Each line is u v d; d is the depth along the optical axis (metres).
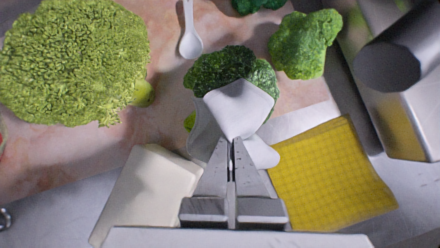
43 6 0.140
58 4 0.142
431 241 1.032
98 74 0.158
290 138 0.290
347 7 0.248
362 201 0.260
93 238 0.241
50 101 0.156
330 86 0.295
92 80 0.155
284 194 0.279
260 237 0.069
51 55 0.139
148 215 0.237
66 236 0.314
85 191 0.318
